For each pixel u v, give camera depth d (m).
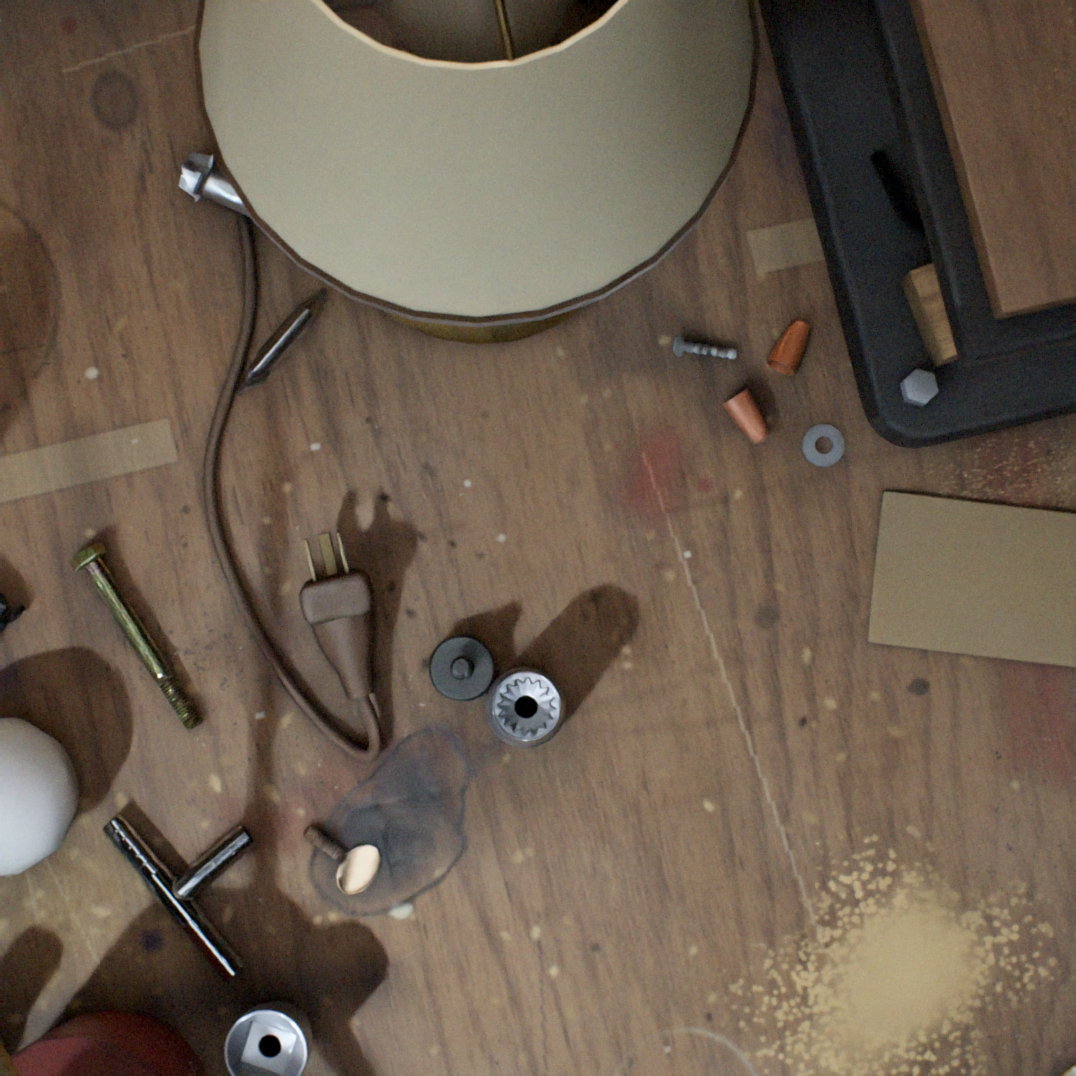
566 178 0.560
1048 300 0.596
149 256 0.804
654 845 0.785
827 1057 0.778
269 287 0.803
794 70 0.785
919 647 0.790
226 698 0.789
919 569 0.793
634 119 0.553
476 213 0.568
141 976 0.779
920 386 0.766
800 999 0.781
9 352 0.800
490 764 0.787
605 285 0.630
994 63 0.602
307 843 0.784
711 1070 0.778
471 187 0.555
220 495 0.796
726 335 0.803
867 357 0.775
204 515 0.795
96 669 0.789
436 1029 0.778
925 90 0.614
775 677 0.791
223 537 0.790
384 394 0.800
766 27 0.807
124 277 0.803
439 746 0.788
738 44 0.610
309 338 0.801
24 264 0.803
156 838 0.784
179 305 0.802
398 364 0.801
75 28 0.812
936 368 0.774
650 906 0.783
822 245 0.800
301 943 0.781
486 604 0.793
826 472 0.799
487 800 0.786
